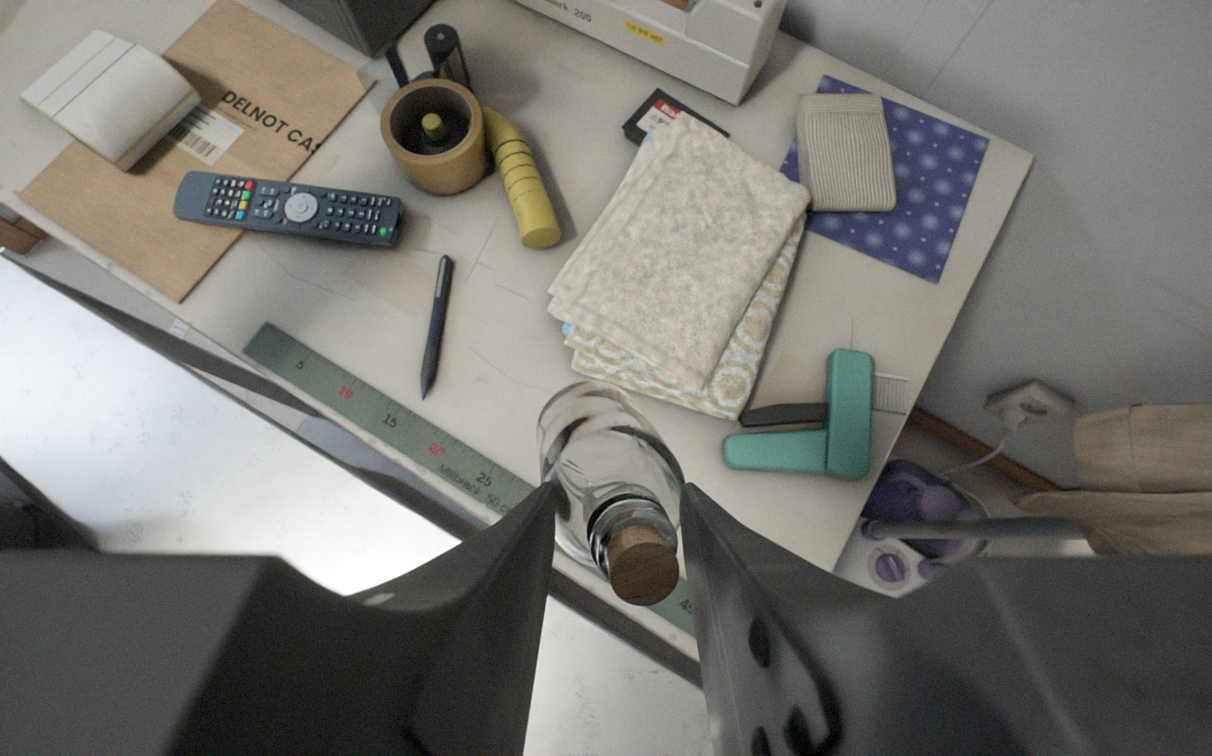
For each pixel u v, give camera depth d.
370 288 0.542
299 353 0.524
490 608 0.081
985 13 0.525
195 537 0.465
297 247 0.552
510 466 0.500
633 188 0.531
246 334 0.529
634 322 0.485
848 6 0.587
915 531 0.834
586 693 0.438
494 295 0.542
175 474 0.478
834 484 0.499
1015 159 0.588
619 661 0.445
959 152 0.587
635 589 0.120
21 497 0.462
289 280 0.543
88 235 0.549
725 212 0.514
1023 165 0.586
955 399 1.109
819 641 0.057
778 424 0.502
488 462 0.500
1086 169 0.595
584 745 0.429
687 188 0.519
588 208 0.567
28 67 0.603
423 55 0.613
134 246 0.546
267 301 0.537
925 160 0.584
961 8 0.532
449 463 0.500
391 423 0.508
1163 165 0.552
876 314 0.541
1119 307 0.719
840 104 0.571
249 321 0.532
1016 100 0.575
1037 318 0.811
